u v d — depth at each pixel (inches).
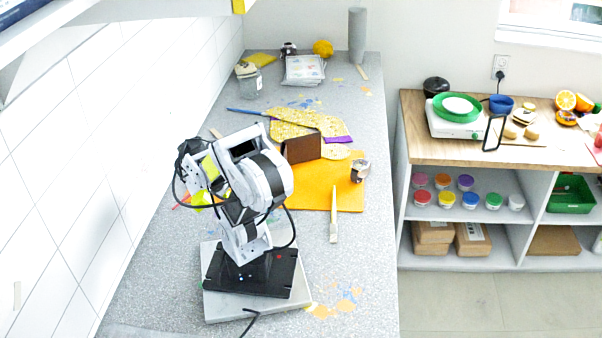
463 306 71.23
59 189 26.84
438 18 67.75
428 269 77.68
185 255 37.59
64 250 27.44
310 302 32.69
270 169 24.38
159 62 41.40
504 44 68.65
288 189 24.95
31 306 23.61
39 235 24.73
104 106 32.06
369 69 66.28
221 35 60.68
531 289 72.66
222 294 33.33
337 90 60.96
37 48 23.95
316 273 35.65
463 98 66.89
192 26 49.34
